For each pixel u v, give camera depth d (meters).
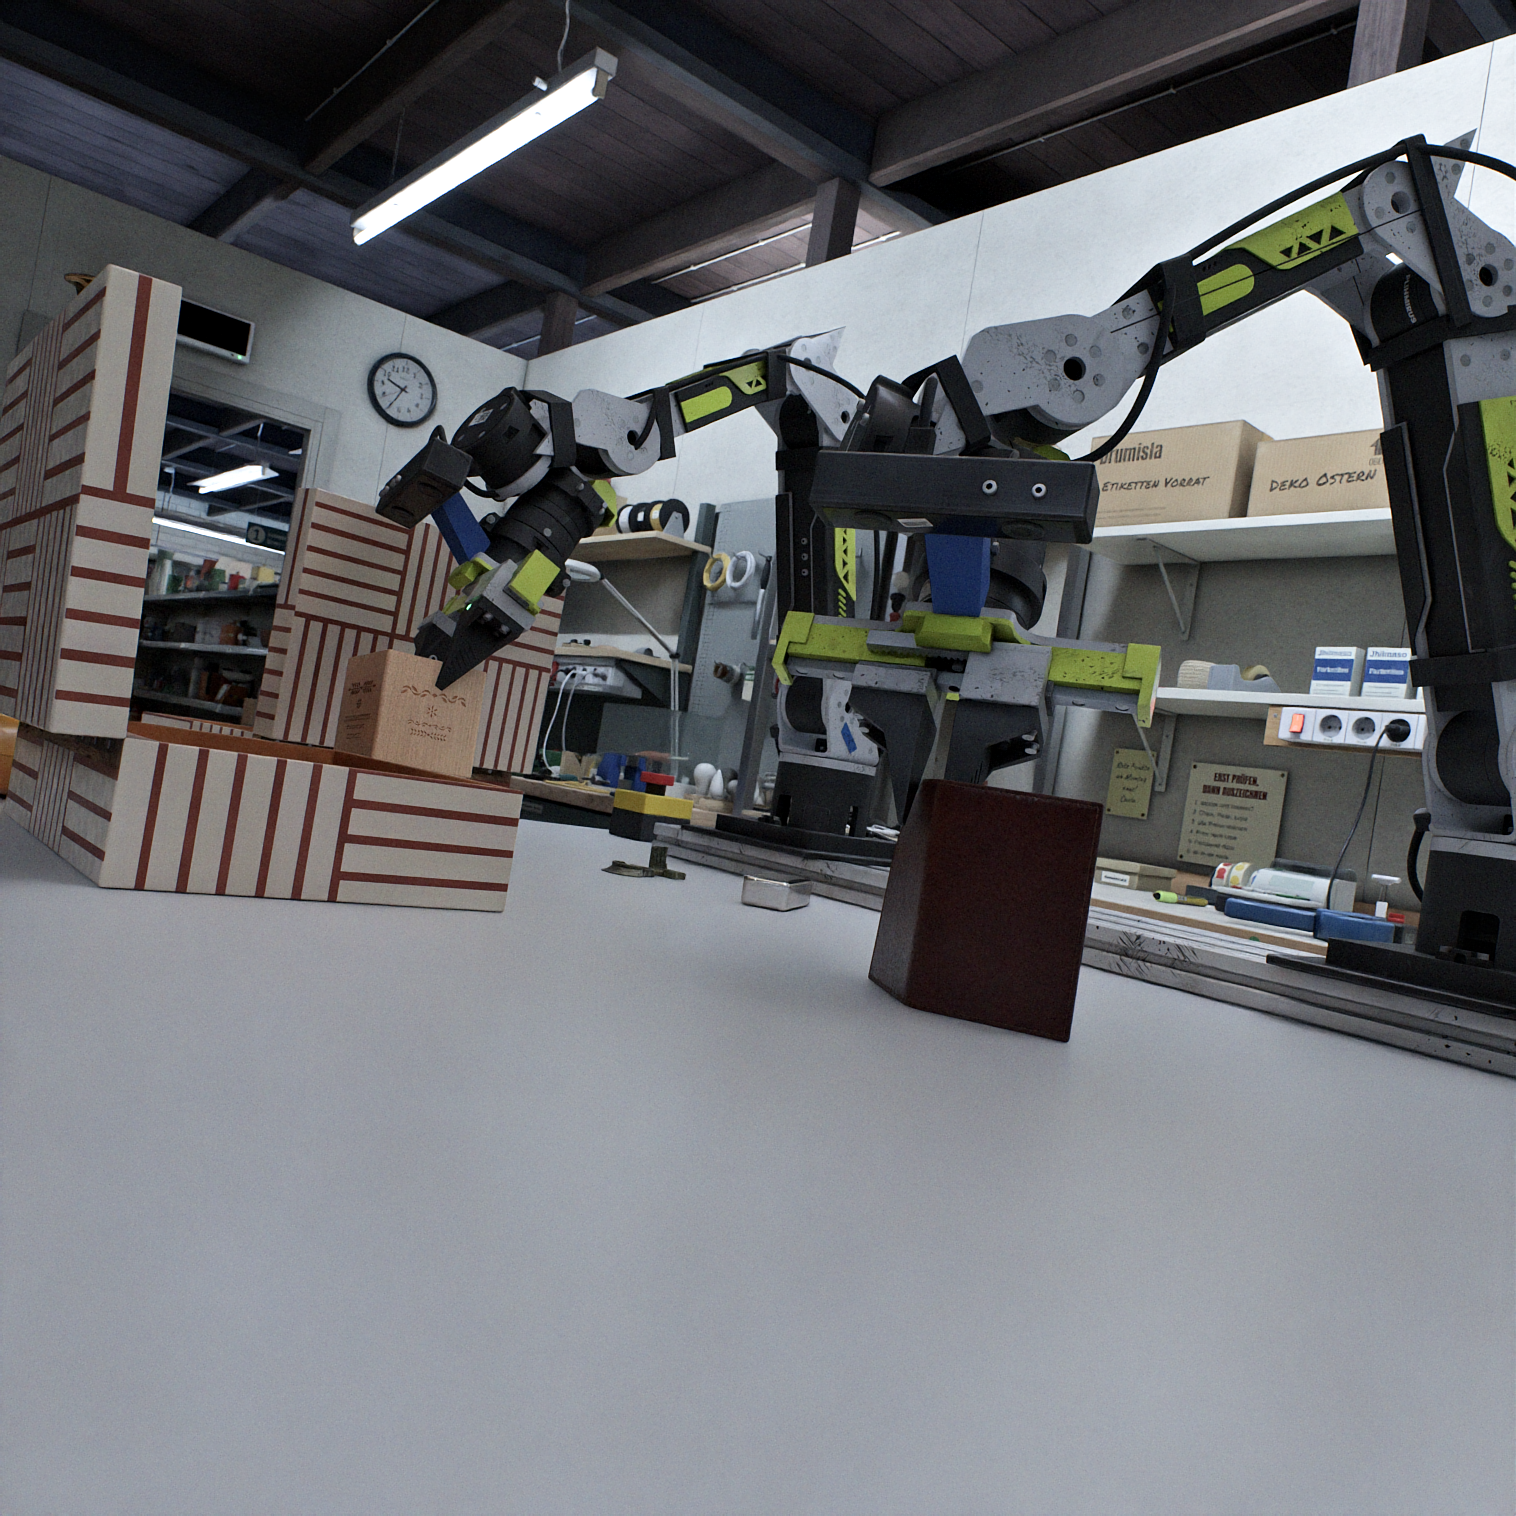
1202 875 2.529
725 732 3.789
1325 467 2.227
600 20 3.170
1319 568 2.451
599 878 0.895
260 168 4.385
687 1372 0.181
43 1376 0.153
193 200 5.300
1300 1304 0.251
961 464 0.531
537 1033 0.380
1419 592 0.711
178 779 0.528
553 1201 0.241
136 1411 0.149
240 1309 0.178
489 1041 0.360
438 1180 0.242
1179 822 2.611
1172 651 2.678
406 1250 0.207
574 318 5.142
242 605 8.143
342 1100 0.283
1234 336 2.664
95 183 5.288
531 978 0.468
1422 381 0.687
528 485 0.892
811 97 3.692
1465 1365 0.232
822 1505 0.153
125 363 0.501
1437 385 0.677
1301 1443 0.190
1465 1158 0.416
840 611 1.125
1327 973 0.691
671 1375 0.179
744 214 4.269
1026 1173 0.313
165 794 0.525
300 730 0.935
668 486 4.268
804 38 3.461
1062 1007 0.518
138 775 0.518
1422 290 0.667
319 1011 0.363
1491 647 0.666
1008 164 3.950
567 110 3.008
